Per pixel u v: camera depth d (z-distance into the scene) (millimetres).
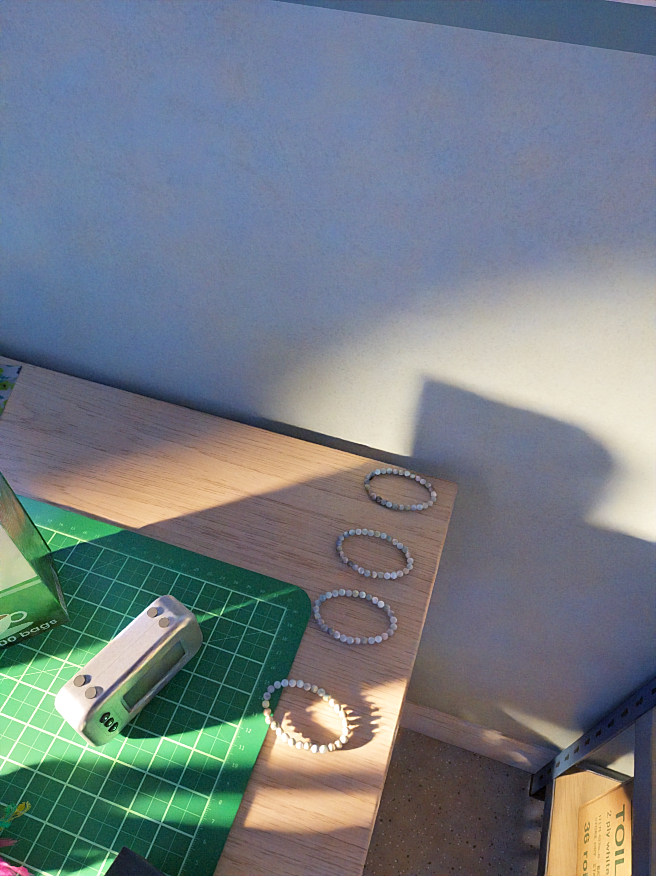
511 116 392
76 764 469
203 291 587
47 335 717
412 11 368
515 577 775
